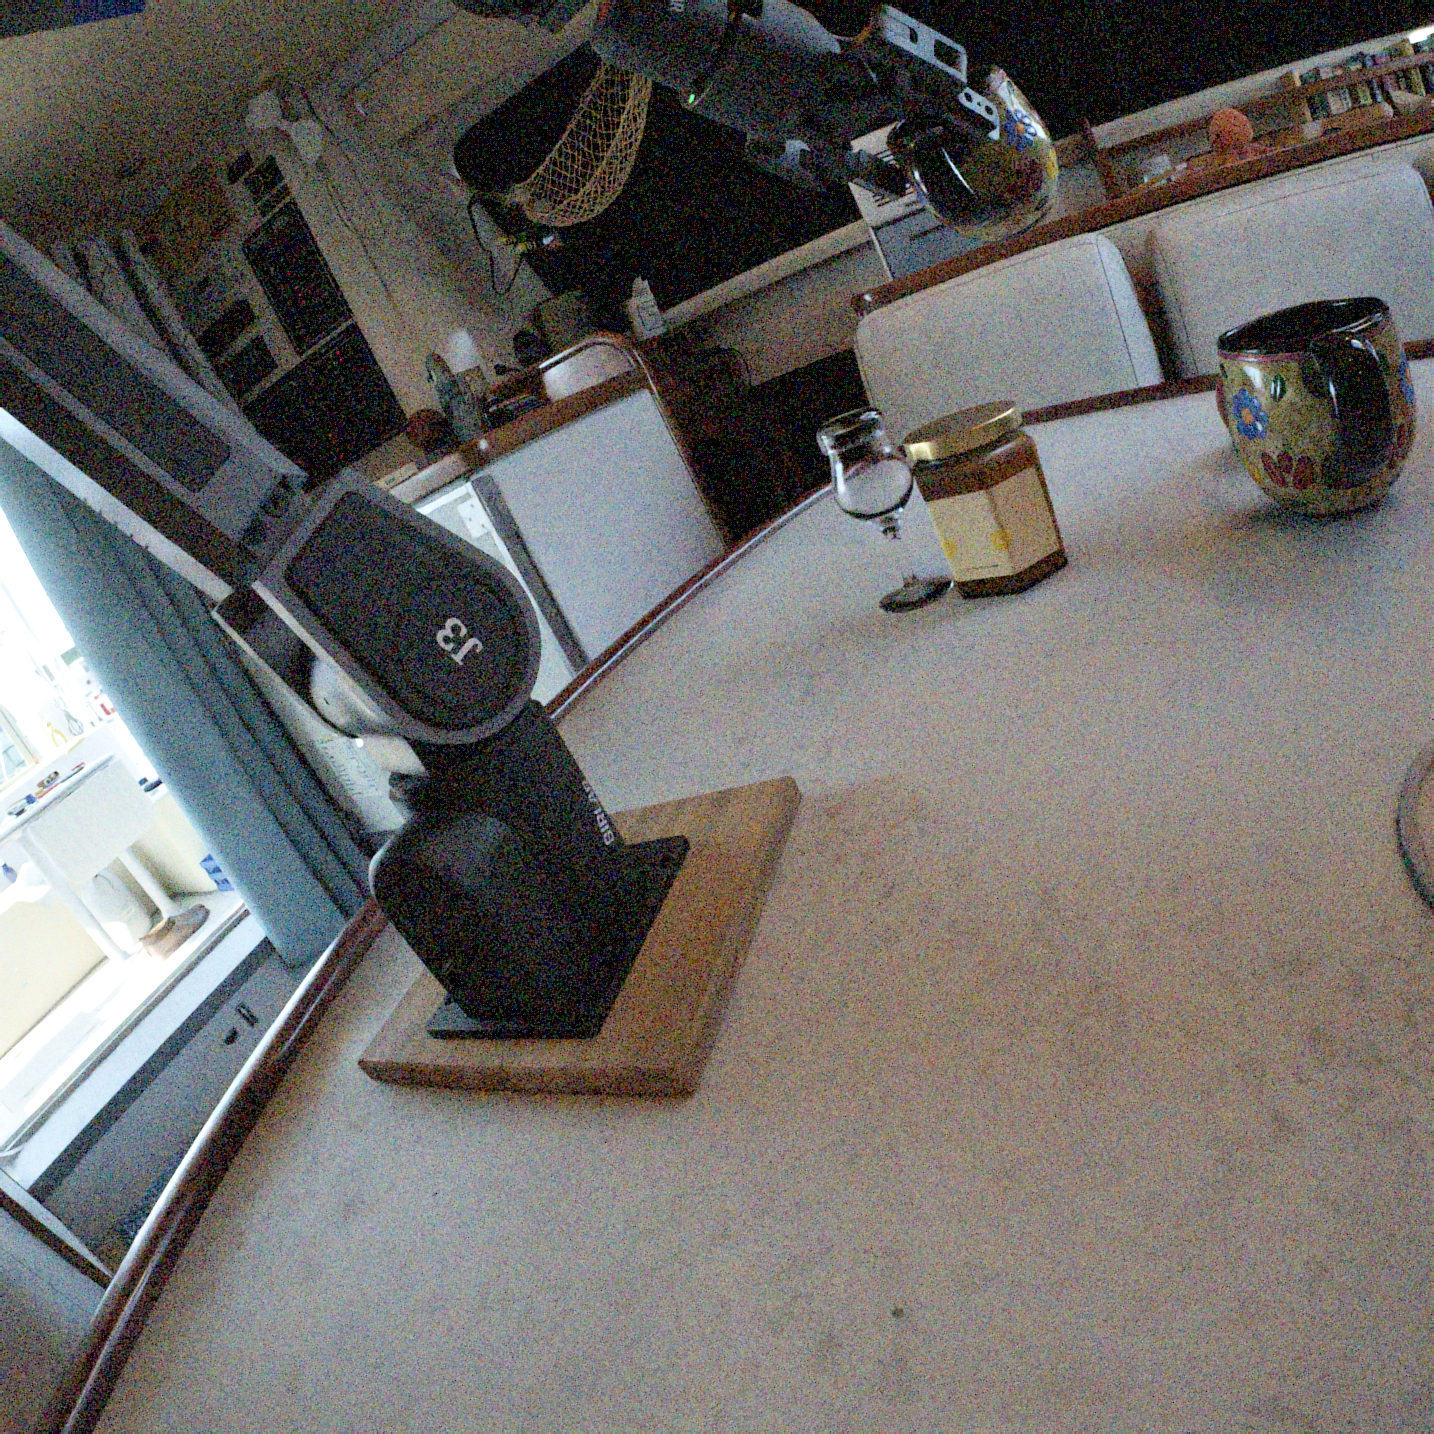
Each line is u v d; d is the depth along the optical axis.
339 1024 0.346
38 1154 1.316
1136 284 1.296
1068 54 1.513
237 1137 0.290
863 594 0.535
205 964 1.815
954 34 1.539
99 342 0.180
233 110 1.545
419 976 0.329
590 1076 0.239
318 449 1.993
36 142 1.203
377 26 1.540
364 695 0.225
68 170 1.370
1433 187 0.907
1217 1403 0.105
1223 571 0.353
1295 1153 0.137
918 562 0.544
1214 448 0.495
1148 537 0.421
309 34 1.401
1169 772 0.257
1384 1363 0.096
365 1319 0.195
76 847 2.311
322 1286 0.211
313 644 0.216
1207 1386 0.108
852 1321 0.151
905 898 0.266
